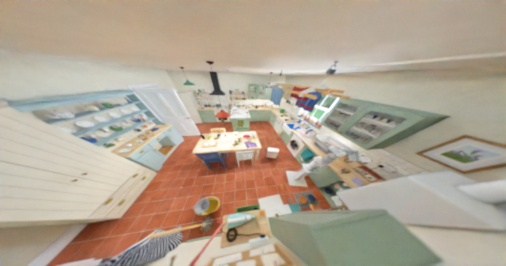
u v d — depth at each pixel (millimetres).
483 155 788
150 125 2472
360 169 1424
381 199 675
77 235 1287
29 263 1009
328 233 323
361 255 284
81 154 1138
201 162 2454
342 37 360
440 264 274
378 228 339
